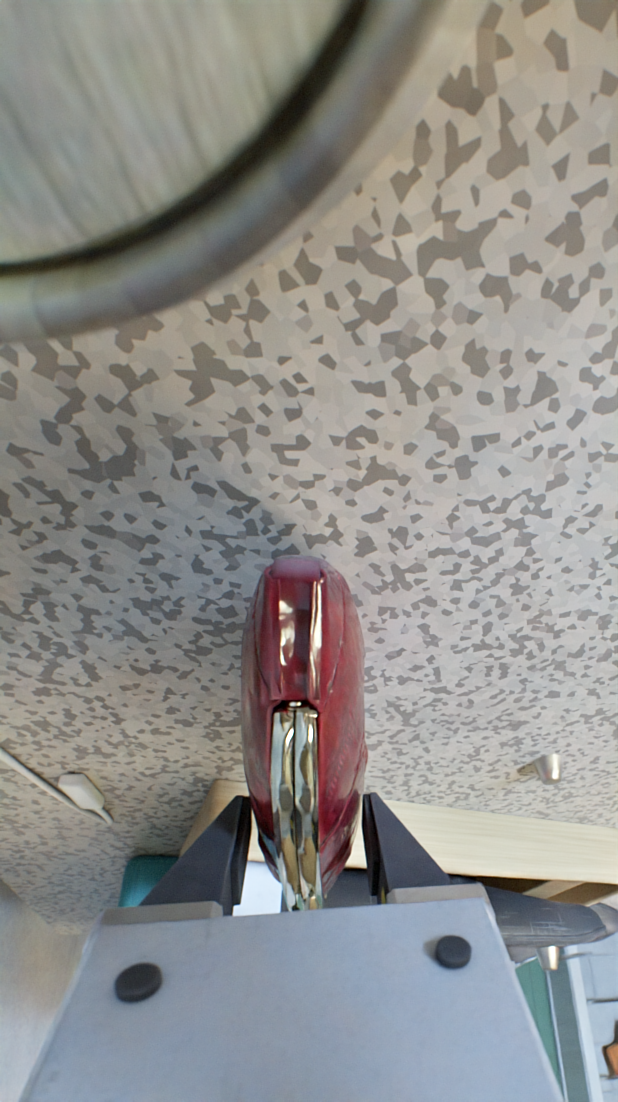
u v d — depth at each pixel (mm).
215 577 181
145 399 132
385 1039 82
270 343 125
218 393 133
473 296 121
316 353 127
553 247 115
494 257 115
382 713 260
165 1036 79
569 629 221
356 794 163
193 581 181
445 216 109
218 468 149
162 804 321
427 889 128
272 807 133
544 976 3358
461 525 173
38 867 388
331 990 89
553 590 201
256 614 136
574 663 241
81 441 139
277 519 164
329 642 135
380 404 139
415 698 252
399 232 110
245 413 137
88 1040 77
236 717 252
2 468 143
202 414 137
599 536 182
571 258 117
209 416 137
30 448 140
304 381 132
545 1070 81
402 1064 79
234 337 123
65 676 216
